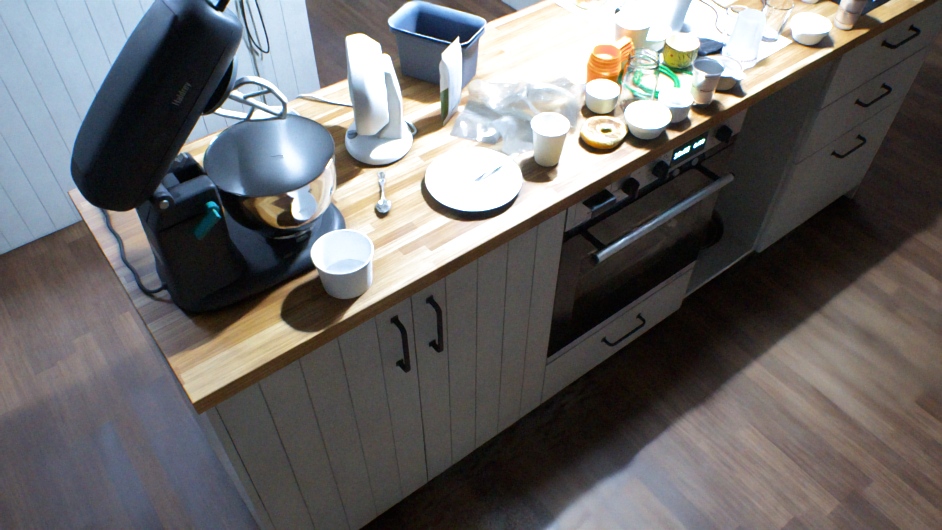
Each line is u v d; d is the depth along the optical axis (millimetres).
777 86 1811
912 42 2249
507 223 1461
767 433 2192
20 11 2213
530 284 1676
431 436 1838
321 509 1713
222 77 1083
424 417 1752
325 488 1664
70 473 2093
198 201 1187
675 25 1890
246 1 2645
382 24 3703
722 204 2570
